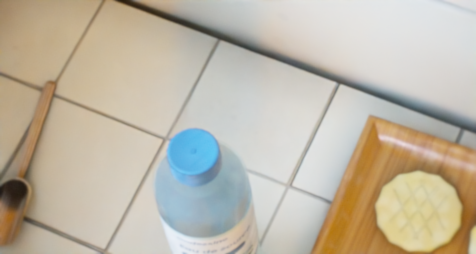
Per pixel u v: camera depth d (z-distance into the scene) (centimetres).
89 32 109.7
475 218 99.2
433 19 92.6
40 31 110.1
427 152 101.2
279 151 103.6
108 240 101.2
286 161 103.2
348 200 99.6
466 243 98.3
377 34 98.1
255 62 107.4
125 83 107.3
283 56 108.4
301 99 105.6
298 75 106.6
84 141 105.2
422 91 103.0
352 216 99.8
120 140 105.0
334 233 98.4
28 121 106.3
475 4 88.4
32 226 102.2
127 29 109.6
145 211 102.1
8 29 110.4
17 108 106.9
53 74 108.1
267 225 100.9
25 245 101.5
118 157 104.3
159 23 109.6
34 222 102.3
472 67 96.2
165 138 104.8
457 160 100.5
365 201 100.4
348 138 103.7
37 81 107.9
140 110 106.1
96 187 103.3
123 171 103.8
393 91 105.2
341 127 104.2
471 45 93.4
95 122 105.9
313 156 103.2
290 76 106.6
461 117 104.0
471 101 100.9
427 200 99.1
